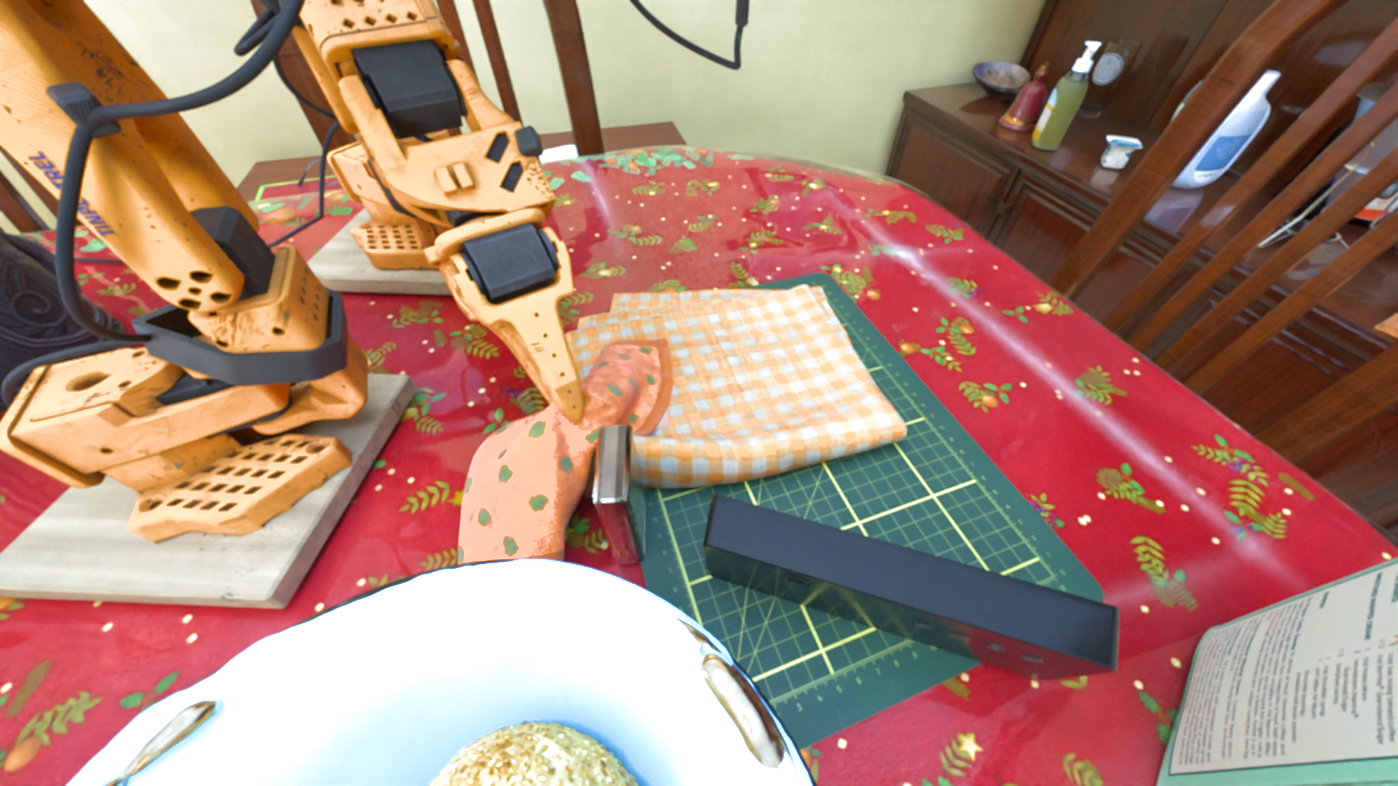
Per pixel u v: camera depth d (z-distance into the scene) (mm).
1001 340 375
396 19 206
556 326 221
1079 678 221
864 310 397
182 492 238
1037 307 402
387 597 154
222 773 130
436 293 393
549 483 229
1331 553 261
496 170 217
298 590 242
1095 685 220
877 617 213
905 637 227
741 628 230
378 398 302
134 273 415
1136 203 583
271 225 466
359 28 199
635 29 1150
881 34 1333
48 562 231
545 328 218
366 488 281
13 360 294
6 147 140
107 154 149
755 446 270
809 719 207
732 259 443
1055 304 405
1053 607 184
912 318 391
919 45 1387
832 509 273
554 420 240
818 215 498
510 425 266
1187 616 240
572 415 240
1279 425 500
